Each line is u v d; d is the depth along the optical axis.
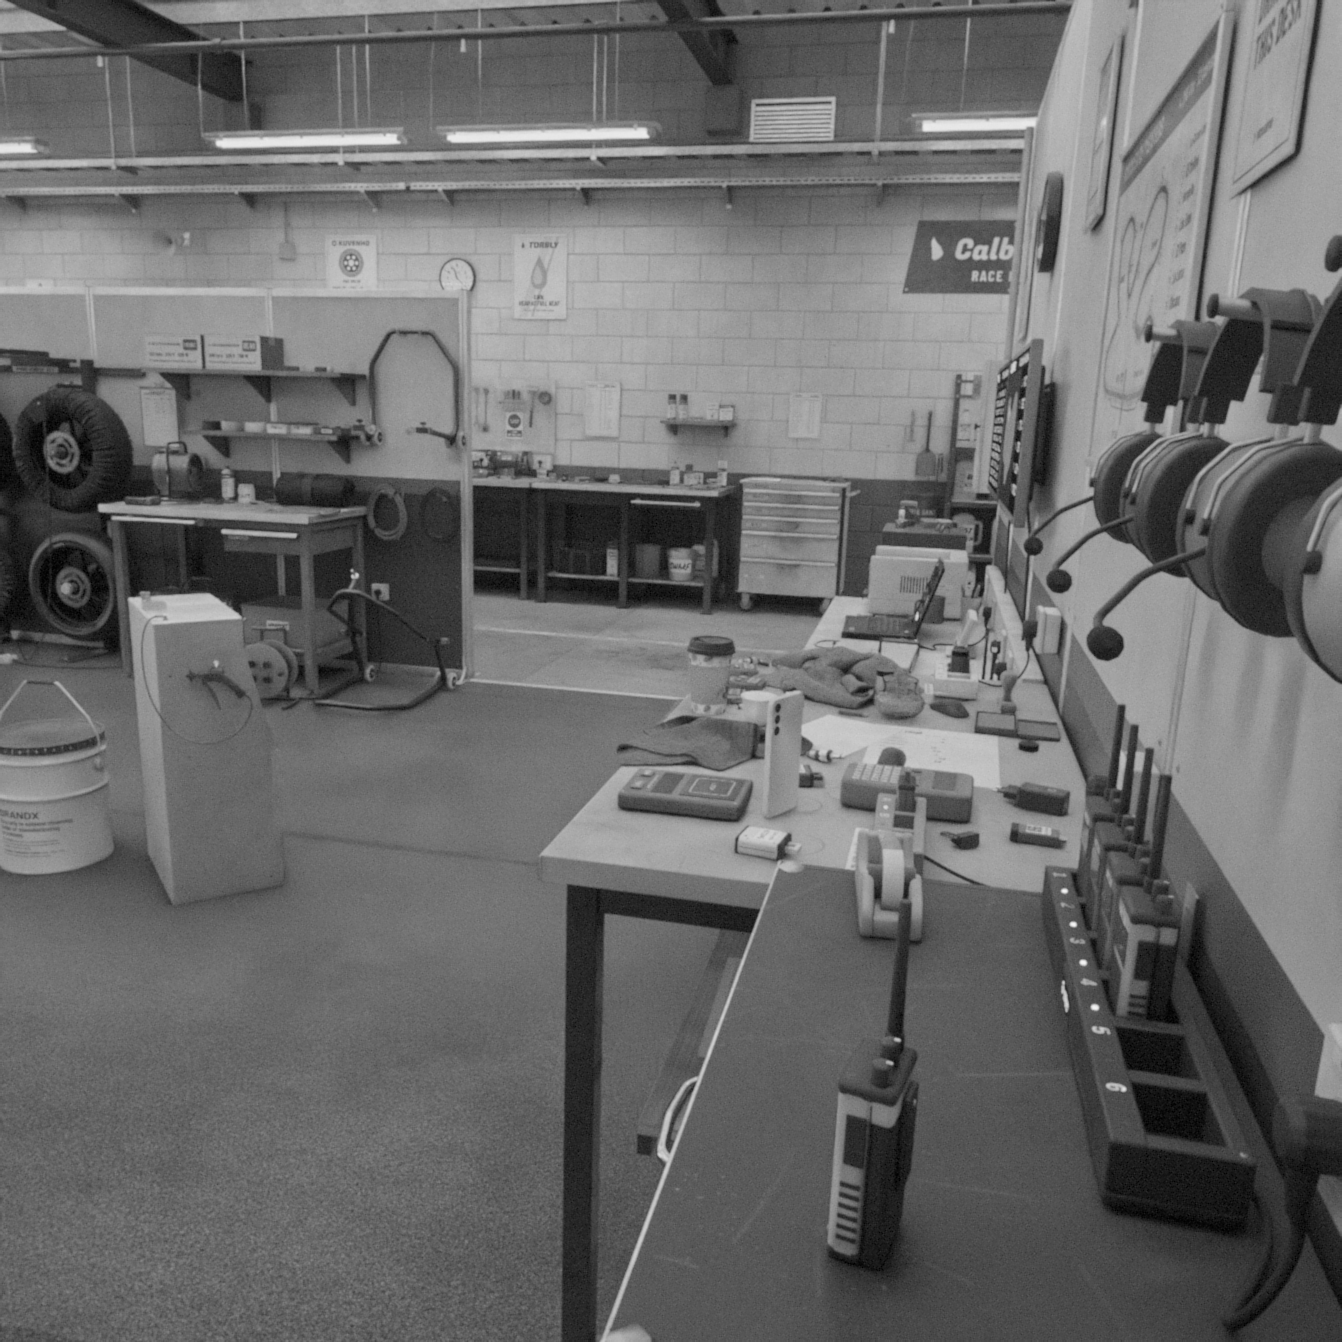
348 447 5.895
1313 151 0.884
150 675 3.178
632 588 9.052
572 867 1.365
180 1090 2.372
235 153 8.852
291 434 5.697
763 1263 0.653
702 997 1.800
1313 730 0.776
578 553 8.478
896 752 1.754
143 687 3.323
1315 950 0.738
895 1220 0.668
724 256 8.339
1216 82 1.182
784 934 1.069
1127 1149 0.691
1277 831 0.833
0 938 3.007
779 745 1.504
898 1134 0.640
